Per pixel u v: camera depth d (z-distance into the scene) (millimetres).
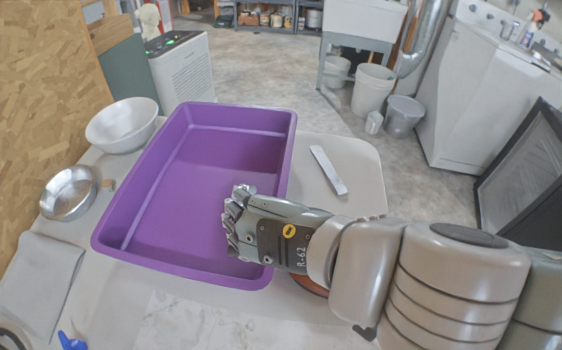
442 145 1333
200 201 356
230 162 412
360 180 404
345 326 252
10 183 258
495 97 1006
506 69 877
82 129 413
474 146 1274
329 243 119
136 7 2000
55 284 237
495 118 1097
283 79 2186
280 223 145
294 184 391
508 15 1040
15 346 172
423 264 77
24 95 260
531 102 951
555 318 52
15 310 200
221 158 417
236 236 167
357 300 102
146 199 347
